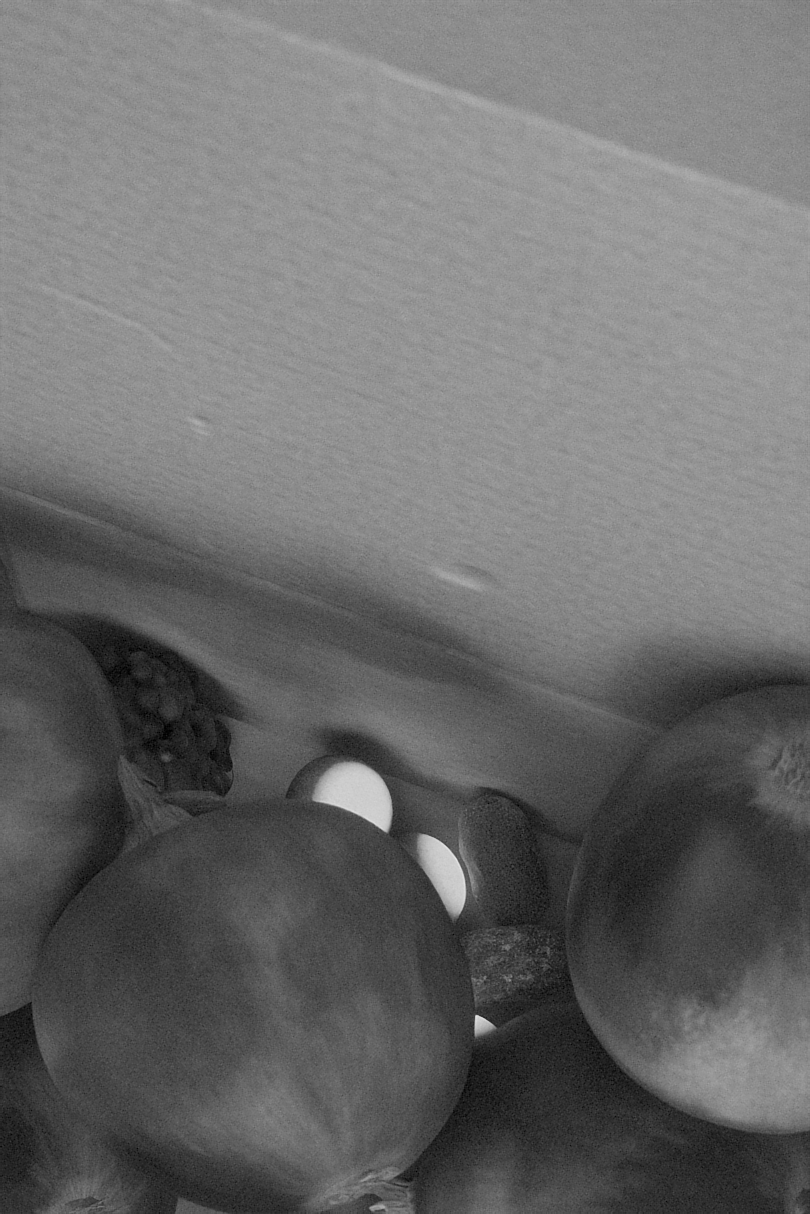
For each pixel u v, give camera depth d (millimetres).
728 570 457
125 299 446
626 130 333
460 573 506
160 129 386
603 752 572
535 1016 510
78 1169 562
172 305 441
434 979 481
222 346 449
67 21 367
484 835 623
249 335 441
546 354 406
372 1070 470
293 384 452
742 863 456
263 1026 465
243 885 470
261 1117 468
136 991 469
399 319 414
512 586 502
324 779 614
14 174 417
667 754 477
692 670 507
